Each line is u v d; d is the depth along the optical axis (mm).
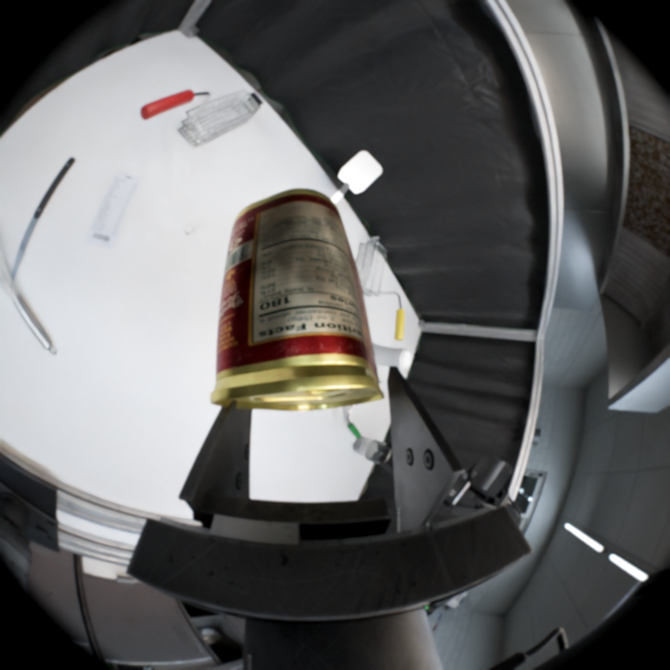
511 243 522
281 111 605
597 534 581
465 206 505
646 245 407
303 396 93
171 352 339
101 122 135
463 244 621
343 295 72
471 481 311
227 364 64
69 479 156
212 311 394
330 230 81
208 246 371
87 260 206
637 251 493
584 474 1401
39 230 118
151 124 216
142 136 214
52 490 104
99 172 179
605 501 739
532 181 334
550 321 1624
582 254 936
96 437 221
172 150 270
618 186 413
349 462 759
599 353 1490
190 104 255
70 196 150
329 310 66
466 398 833
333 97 357
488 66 164
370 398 143
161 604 392
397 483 97
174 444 338
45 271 145
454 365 944
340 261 78
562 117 395
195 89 245
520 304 692
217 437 64
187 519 334
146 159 239
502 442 669
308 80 330
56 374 172
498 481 279
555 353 1947
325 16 156
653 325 533
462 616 1191
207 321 388
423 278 851
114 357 259
